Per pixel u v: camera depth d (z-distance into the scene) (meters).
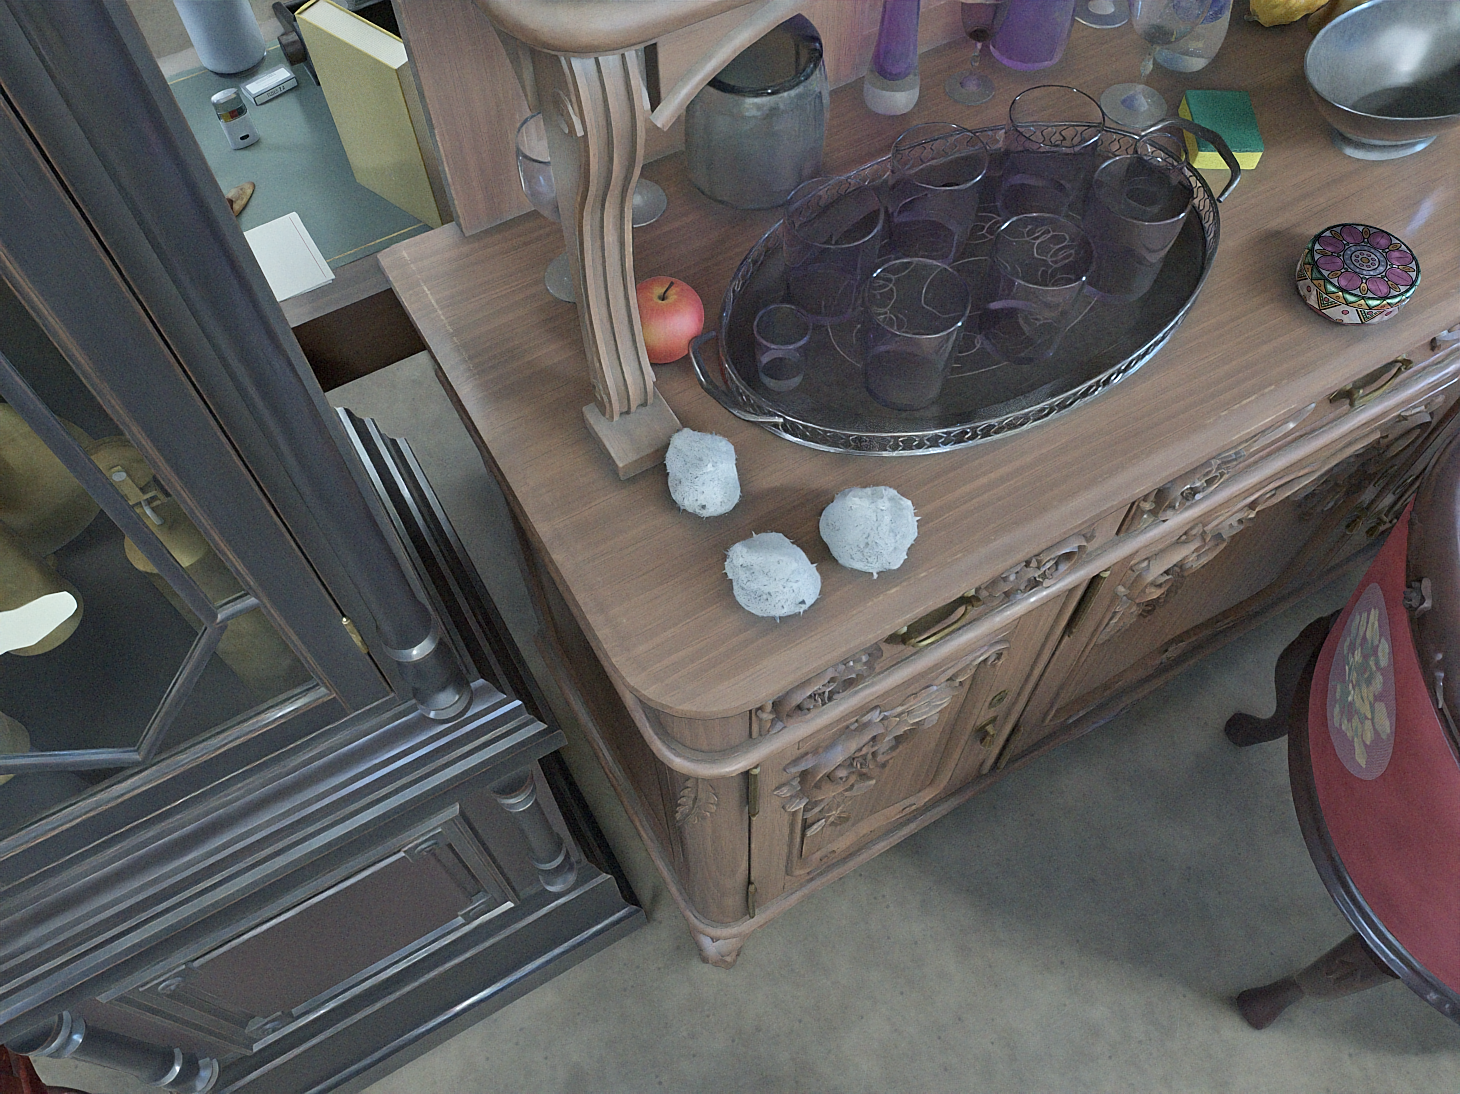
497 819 1.220
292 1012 1.332
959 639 1.001
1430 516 1.095
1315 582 1.706
